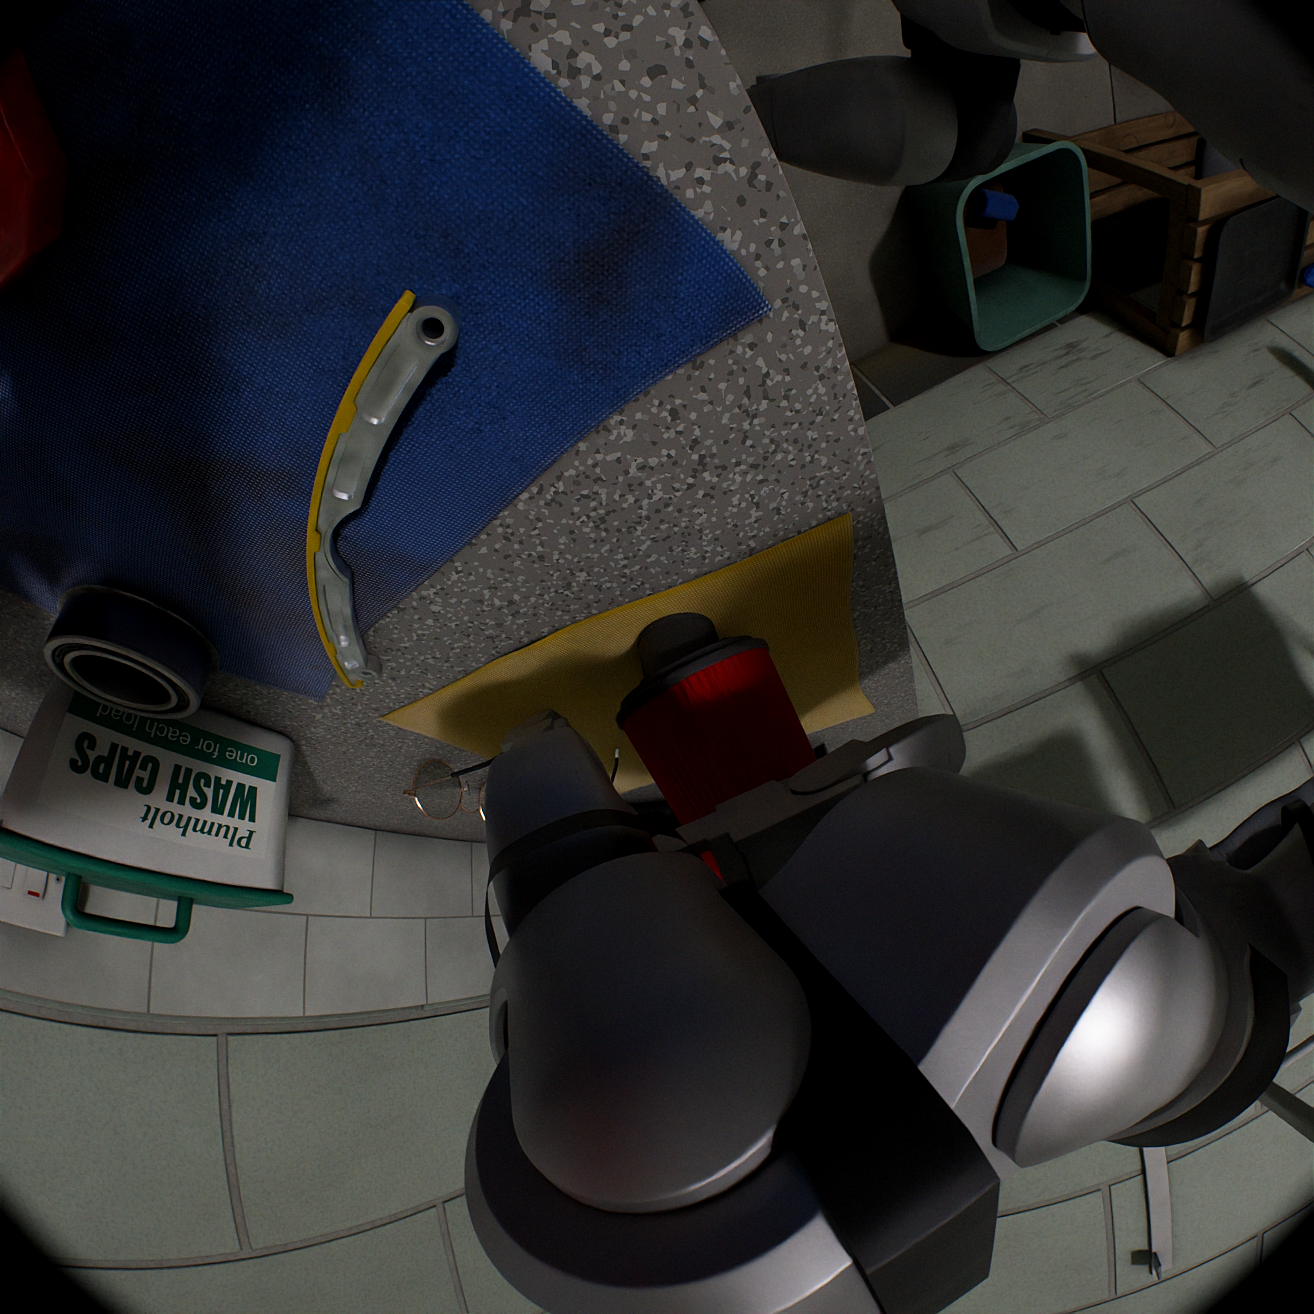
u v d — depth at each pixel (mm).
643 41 62
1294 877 66
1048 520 649
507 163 79
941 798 60
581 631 233
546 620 223
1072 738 522
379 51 52
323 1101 293
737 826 105
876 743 119
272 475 128
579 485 161
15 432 77
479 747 334
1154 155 463
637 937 55
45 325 62
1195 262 422
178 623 160
